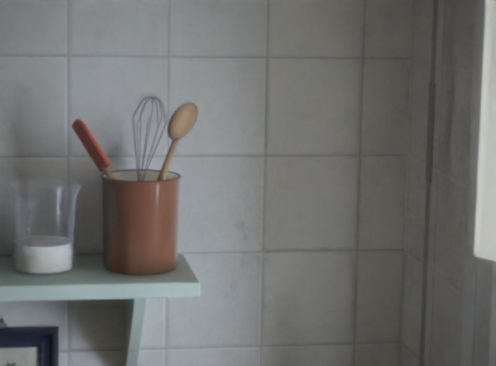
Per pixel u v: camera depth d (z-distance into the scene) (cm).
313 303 222.0
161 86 212.6
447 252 200.7
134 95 212.1
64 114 210.8
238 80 214.4
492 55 170.4
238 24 213.1
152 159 214.1
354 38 216.4
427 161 200.5
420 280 214.0
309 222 219.8
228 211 217.4
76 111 211.1
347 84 217.4
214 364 220.9
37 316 215.0
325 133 218.0
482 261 185.9
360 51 216.9
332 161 218.9
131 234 200.0
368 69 217.6
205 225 217.1
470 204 190.5
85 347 217.0
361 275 222.6
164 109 211.0
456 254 196.6
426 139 210.3
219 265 218.5
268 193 218.0
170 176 207.2
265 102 215.7
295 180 218.4
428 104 199.8
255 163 216.9
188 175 215.5
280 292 220.8
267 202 218.2
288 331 222.1
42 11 207.9
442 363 203.4
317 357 223.5
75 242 214.1
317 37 215.4
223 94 214.4
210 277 218.6
